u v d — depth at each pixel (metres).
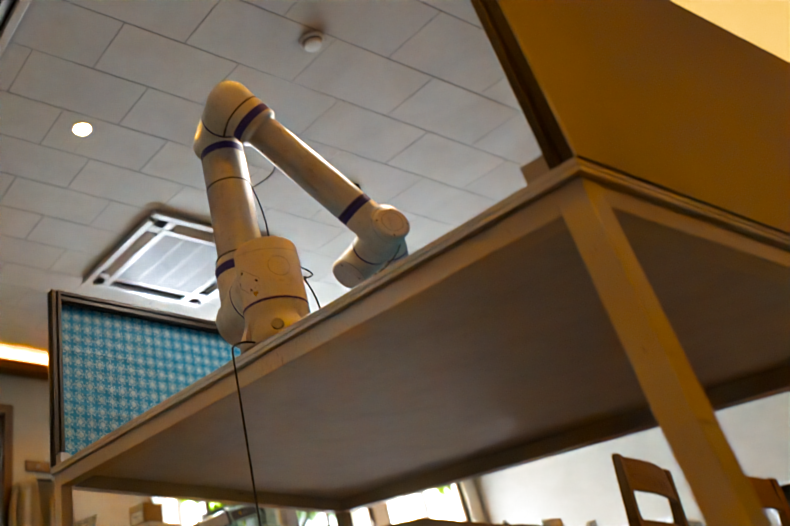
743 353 1.717
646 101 1.333
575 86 1.230
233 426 2.122
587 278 1.389
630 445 6.633
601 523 6.713
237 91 2.154
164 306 5.475
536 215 1.154
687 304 1.491
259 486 2.742
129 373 2.899
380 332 1.582
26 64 3.360
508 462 2.362
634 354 0.988
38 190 4.196
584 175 1.109
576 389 1.906
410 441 2.279
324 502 2.915
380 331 1.578
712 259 1.241
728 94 1.557
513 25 1.250
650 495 6.415
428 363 1.737
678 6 1.732
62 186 4.167
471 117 3.723
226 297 1.978
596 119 1.198
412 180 4.174
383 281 1.392
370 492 2.825
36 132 3.766
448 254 1.285
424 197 4.320
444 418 2.091
